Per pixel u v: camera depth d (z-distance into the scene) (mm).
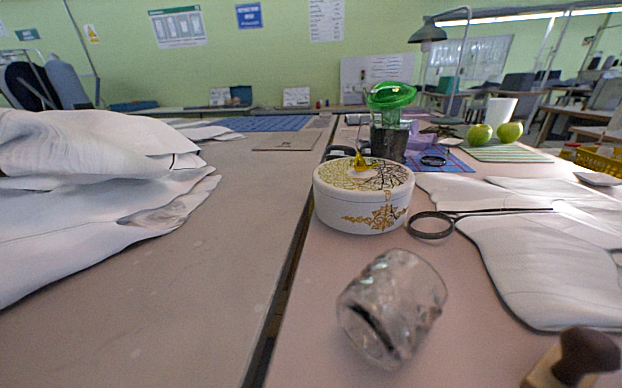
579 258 301
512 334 238
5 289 282
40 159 285
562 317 235
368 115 1262
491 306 267
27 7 3728
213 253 374
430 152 787
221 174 699
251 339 246
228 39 3485
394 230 406
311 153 852
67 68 3293
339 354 228
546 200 435
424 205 478
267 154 868
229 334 252
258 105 3715
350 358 224
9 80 3158
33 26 3857
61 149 295
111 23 3641
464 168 643
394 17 3050
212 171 717
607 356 156
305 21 3225
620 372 204
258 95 3806
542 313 240
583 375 176
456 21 4700
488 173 611
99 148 332
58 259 320
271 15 3255
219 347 240
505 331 241
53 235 323
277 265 342
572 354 169
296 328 254
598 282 273
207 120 1773
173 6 3395
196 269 343
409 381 205
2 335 263
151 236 407
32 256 303
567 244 321
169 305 289
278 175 669
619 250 329
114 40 3756
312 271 328
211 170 716
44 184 308
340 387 204
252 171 709
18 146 280
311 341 241
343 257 351
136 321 271
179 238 415
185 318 271
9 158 273
